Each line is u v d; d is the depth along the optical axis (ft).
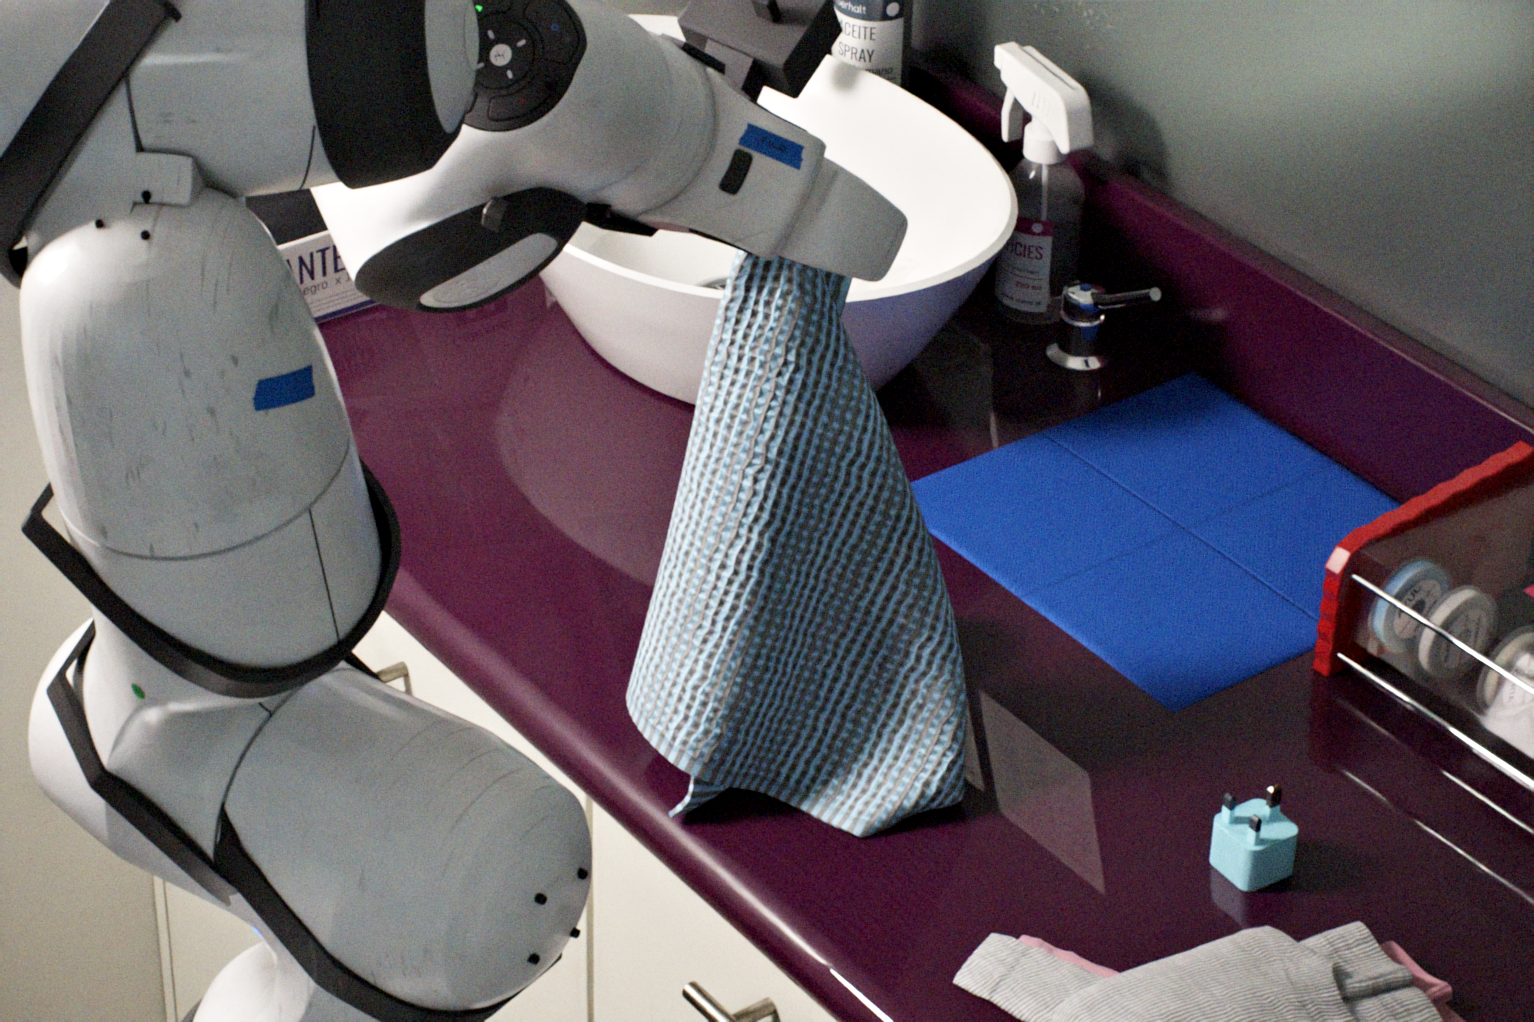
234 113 3.957
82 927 8.970
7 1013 8.948
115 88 3.949
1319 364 7.542
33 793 8.666
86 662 4.542
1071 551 7.245
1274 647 6.975
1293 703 6.820
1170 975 5.953
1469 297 7.228
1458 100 7.075
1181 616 7.058
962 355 7.905
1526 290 7.086
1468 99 7.051
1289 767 6.648
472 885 4.347
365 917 4.390
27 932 8.863
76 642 4.655
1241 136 7.653
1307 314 7.523
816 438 6.246
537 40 5.071
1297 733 6.739
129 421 3.943
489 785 4.409
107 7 3.923
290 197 7.958
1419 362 7.289
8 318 7.978
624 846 6.777
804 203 5.473
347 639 4.260
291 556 4.125
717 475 6.272
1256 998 5.911
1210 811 6.529
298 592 4.164
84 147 3.983
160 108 3.958
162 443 3.959
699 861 6.408
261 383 3.978
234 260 3.942
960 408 7.713
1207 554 7.248
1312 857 6.421
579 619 7.003
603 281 7.392
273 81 3.940
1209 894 6.325
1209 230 7.744
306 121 3.966
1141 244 7.913
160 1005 9.267
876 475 6.318
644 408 7.683
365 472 4.364
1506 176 7.032
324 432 4.100
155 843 4.542
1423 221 7.269
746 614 6.329
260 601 4.140
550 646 6.924
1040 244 7.898
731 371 6.206
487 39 5.090
